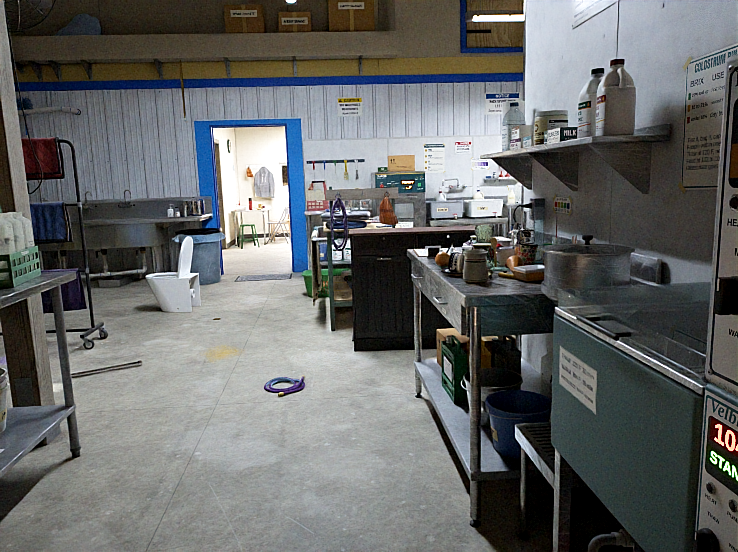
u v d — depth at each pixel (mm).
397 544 2019
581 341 1318
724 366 638
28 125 7681
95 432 3029
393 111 8008
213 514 2239
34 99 7636
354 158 8046
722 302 602
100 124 7748
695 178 1774
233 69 7738
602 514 2158
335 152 8014
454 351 2715
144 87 7677
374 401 3331
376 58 7853
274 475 2523
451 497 2305
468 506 2238
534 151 2412
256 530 2127
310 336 4781
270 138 13335
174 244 8080
